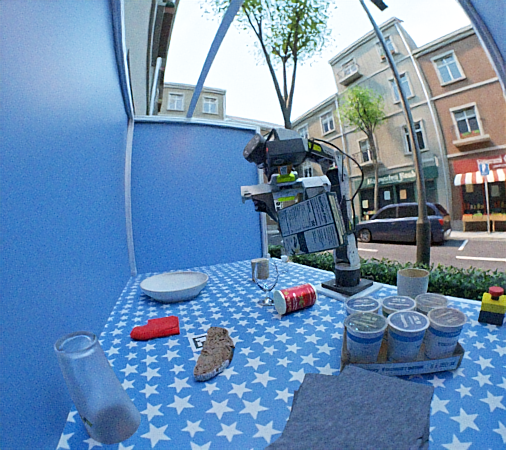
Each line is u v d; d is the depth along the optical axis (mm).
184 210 1195
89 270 411
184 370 310
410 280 416
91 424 118
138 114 2172
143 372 287
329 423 142
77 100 301
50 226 241
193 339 424
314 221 310
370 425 125
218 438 168
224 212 1317
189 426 183
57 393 137
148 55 1986
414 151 1827
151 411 198
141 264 1064
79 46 228
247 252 1387
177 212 1175
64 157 288
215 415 209
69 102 266
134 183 1053
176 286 795
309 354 351
